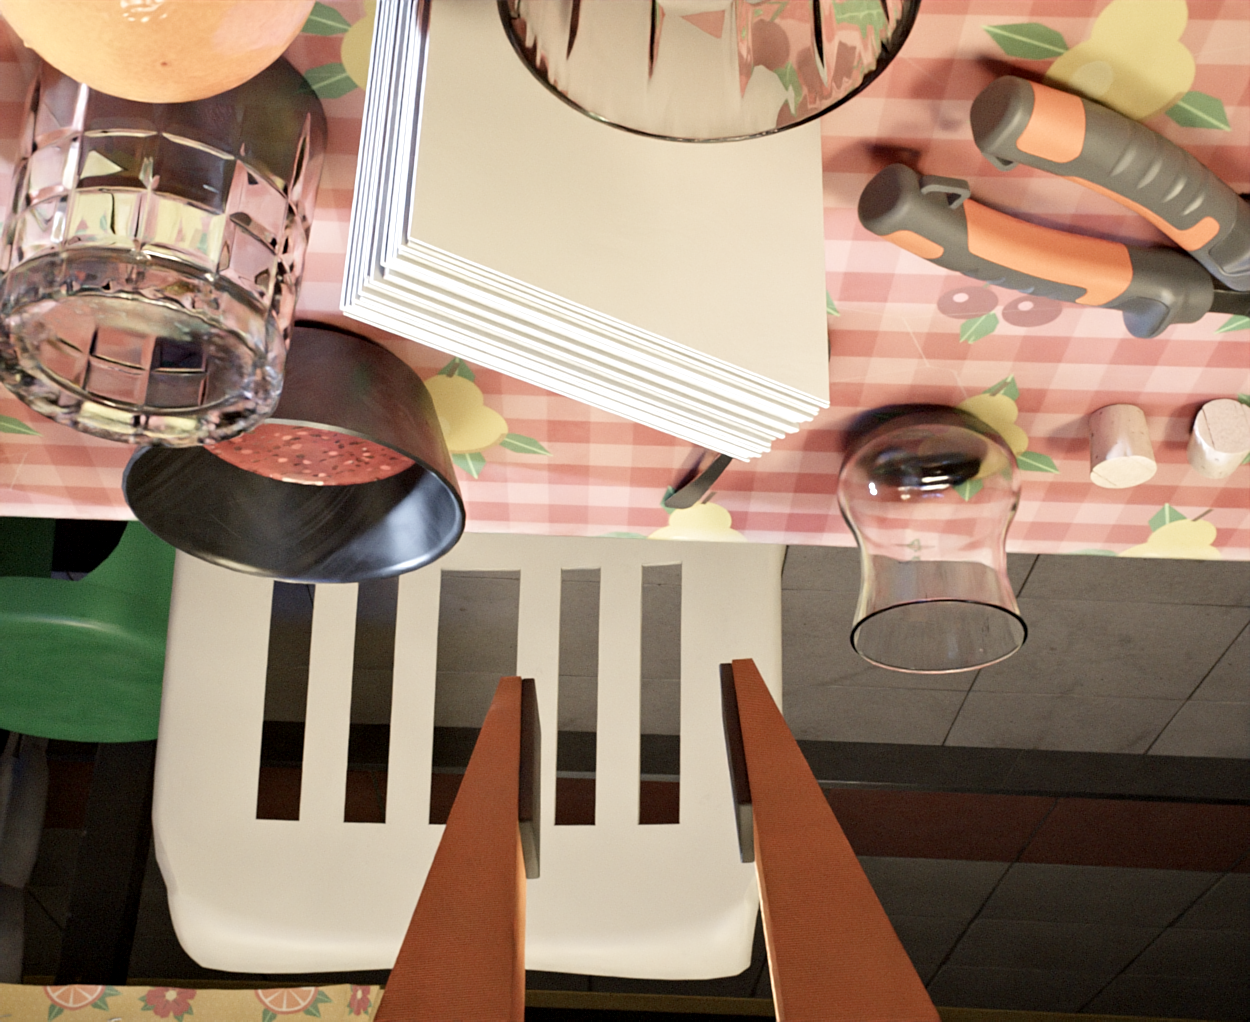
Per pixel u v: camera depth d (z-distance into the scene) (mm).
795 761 244
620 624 1150
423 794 1135
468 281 398
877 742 2925
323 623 1160
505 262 397
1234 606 2448
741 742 250
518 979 222
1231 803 3113
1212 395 620
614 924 1098
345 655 1156
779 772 242
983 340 594
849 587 2432
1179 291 536
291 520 652
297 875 1115
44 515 724
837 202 534
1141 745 2896
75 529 2337
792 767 243
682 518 709
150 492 611
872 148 512
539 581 1171
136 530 1585
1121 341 593
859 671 2679
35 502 714
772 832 232
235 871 1109
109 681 1653
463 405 640
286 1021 1613
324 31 478
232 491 644
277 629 2611
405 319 410
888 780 3077
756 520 708
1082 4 463
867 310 581
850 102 496
